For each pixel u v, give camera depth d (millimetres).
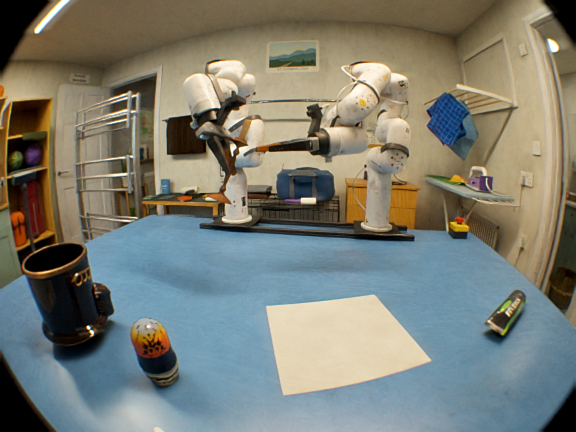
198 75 578
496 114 1474
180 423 241
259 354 405
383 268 736
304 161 2435
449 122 1528
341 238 996
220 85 621
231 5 1693
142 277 635
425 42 1963
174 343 407
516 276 601
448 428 215
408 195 1990
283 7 1801
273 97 2330
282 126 2386
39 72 1343
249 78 940
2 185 1048
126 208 3481
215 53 2285
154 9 1463
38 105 1422
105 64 2352
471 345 375
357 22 2023
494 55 1281
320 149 640
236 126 995
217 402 293
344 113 657
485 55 1415
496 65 1300
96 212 2641
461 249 855
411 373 342
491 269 672
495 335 382
